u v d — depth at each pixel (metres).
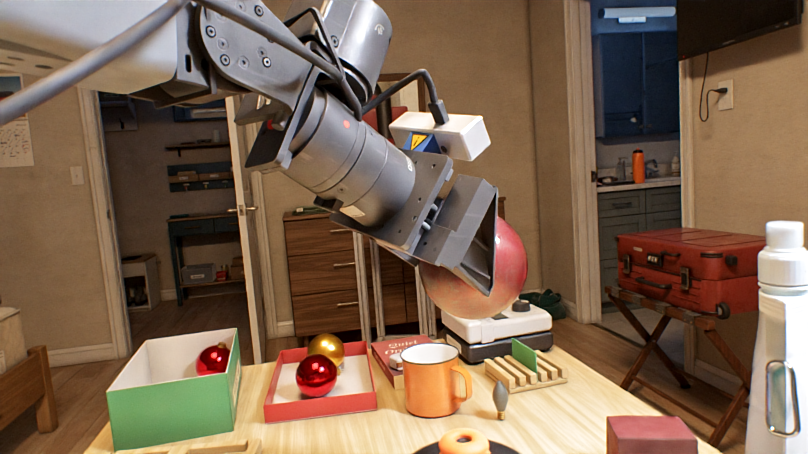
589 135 3.279
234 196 5.134
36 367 2.349
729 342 2.223
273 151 0.320
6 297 3.284
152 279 4.848
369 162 0.352
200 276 4.872
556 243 3.665
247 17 0.229
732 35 1.939
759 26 1.826
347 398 0.739
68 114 3.260
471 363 0.896
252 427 0.725
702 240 1.891
